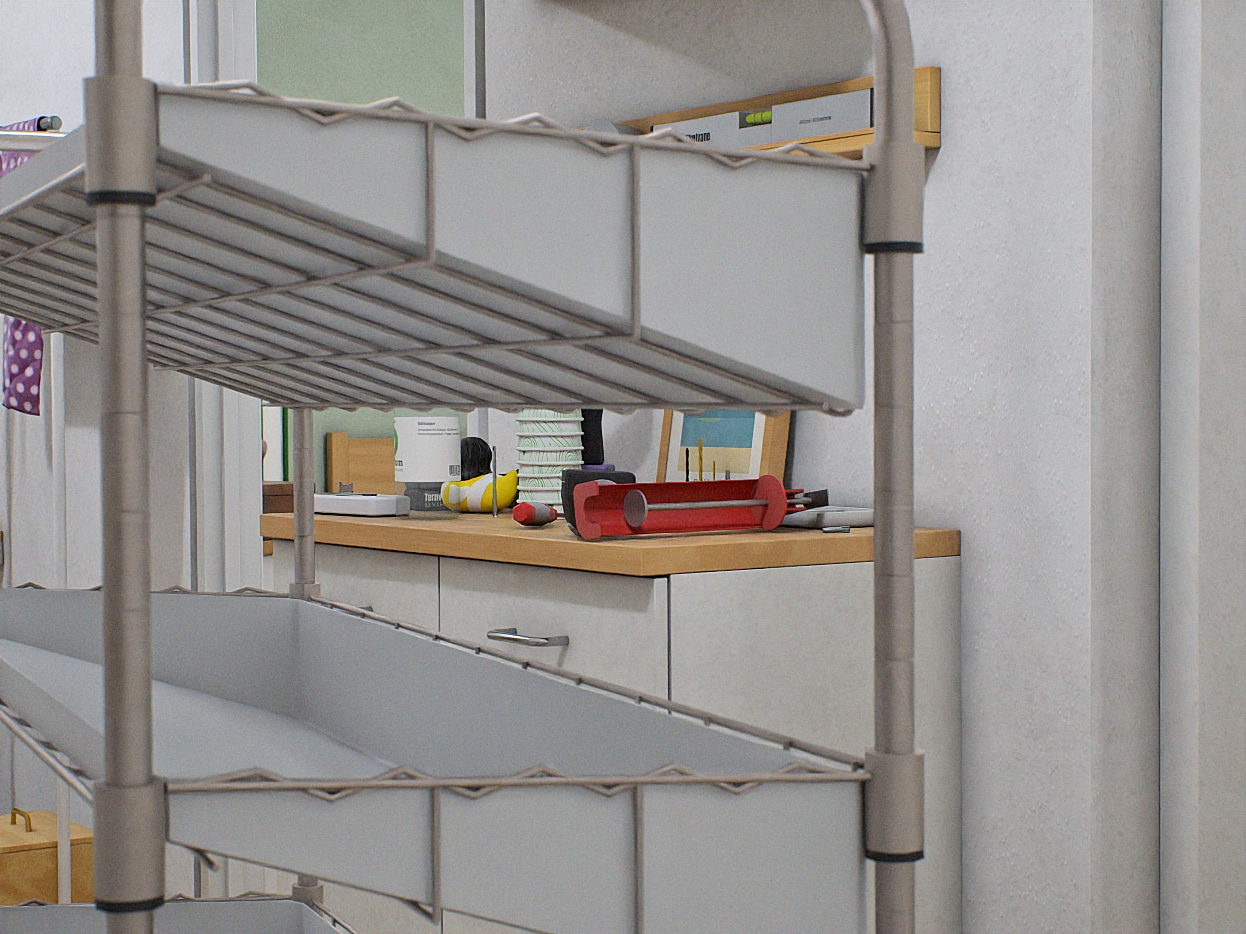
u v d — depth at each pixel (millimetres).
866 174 723
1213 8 2200
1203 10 2192
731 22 2627
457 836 675
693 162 699
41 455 4446
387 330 871
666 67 2733
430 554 2451
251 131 643
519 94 3002
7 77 4541
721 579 2148
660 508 2210
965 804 2342
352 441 6755
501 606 2325
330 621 1337
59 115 4323
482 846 678
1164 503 2241
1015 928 2287
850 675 2249
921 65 2368
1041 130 2230
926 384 2373
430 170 661
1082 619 2202
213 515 3852
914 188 719
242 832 649
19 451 4544
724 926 712
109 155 618
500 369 891
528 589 2282
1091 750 2198
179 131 635
